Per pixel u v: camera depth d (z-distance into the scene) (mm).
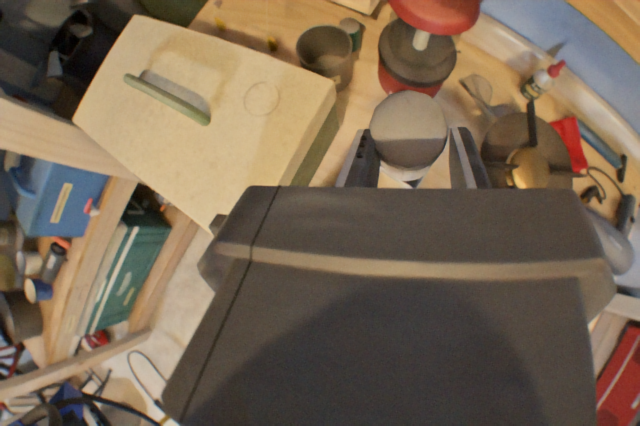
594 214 296
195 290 1338
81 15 710
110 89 371
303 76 309
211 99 328
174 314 1339
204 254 76
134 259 1077
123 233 938
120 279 1041
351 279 55
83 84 789
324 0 506
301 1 515
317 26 401
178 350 1301
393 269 52
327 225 65
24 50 655
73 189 612
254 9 533
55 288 712
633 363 461
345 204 69
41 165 529
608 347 667
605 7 55
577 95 334
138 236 1036
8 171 542
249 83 321
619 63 228
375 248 56
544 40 324
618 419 339
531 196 53
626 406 346
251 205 77
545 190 53
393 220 61
